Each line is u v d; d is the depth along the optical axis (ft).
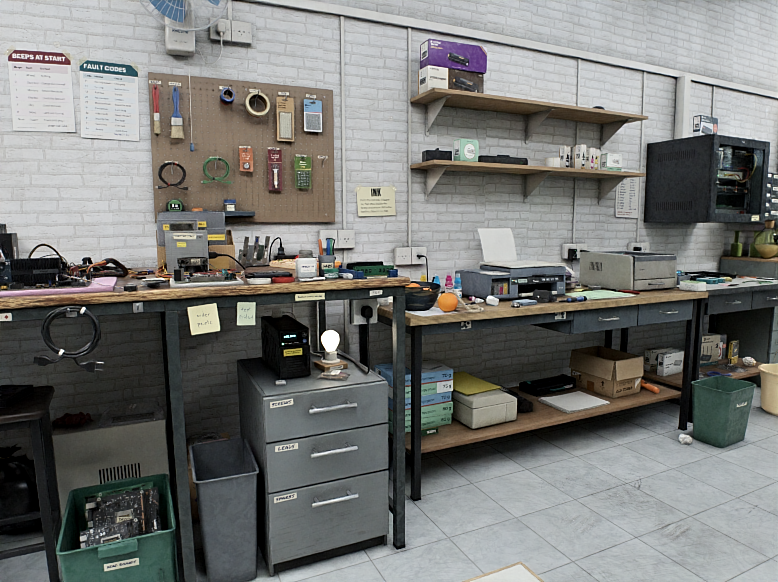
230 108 7.197
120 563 4.716
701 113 11.366
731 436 8.398
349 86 7.945
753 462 7.818
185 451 4.729
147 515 5.671
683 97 10.760
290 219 7.736
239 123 7.271
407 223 8.631
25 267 4.278
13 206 6.320
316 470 5.371
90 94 6.525
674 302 8.600
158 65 6.816
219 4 6.407
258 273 5.187
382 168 8.331
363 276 5.298
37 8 6.168
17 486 5.886
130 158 6.812
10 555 4.909
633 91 10.422
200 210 7.051
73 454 5.964
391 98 8.255
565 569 5.446
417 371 6.656
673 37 10.741
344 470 5.506
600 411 8.314
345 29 7.813
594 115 9.291
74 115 6.481
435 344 9.132
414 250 8.633
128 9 6.586
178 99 6.785
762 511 6.447
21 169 6.309
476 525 6.301
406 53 8.271
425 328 6.639
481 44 8.823
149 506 5.704
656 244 11.210
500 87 9.081
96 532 5.312
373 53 8.042
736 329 11.908
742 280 10.557
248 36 7.155
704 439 8.556
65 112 6.430
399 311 5.485
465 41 8.688
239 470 5.967
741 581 5.159
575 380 9.483
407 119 8.413
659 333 11.588
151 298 4.432
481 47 8.231
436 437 7.347
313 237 7.989
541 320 7.429
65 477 5.950
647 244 10.950
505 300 7.859
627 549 5.764
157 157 6.884
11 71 6.136
